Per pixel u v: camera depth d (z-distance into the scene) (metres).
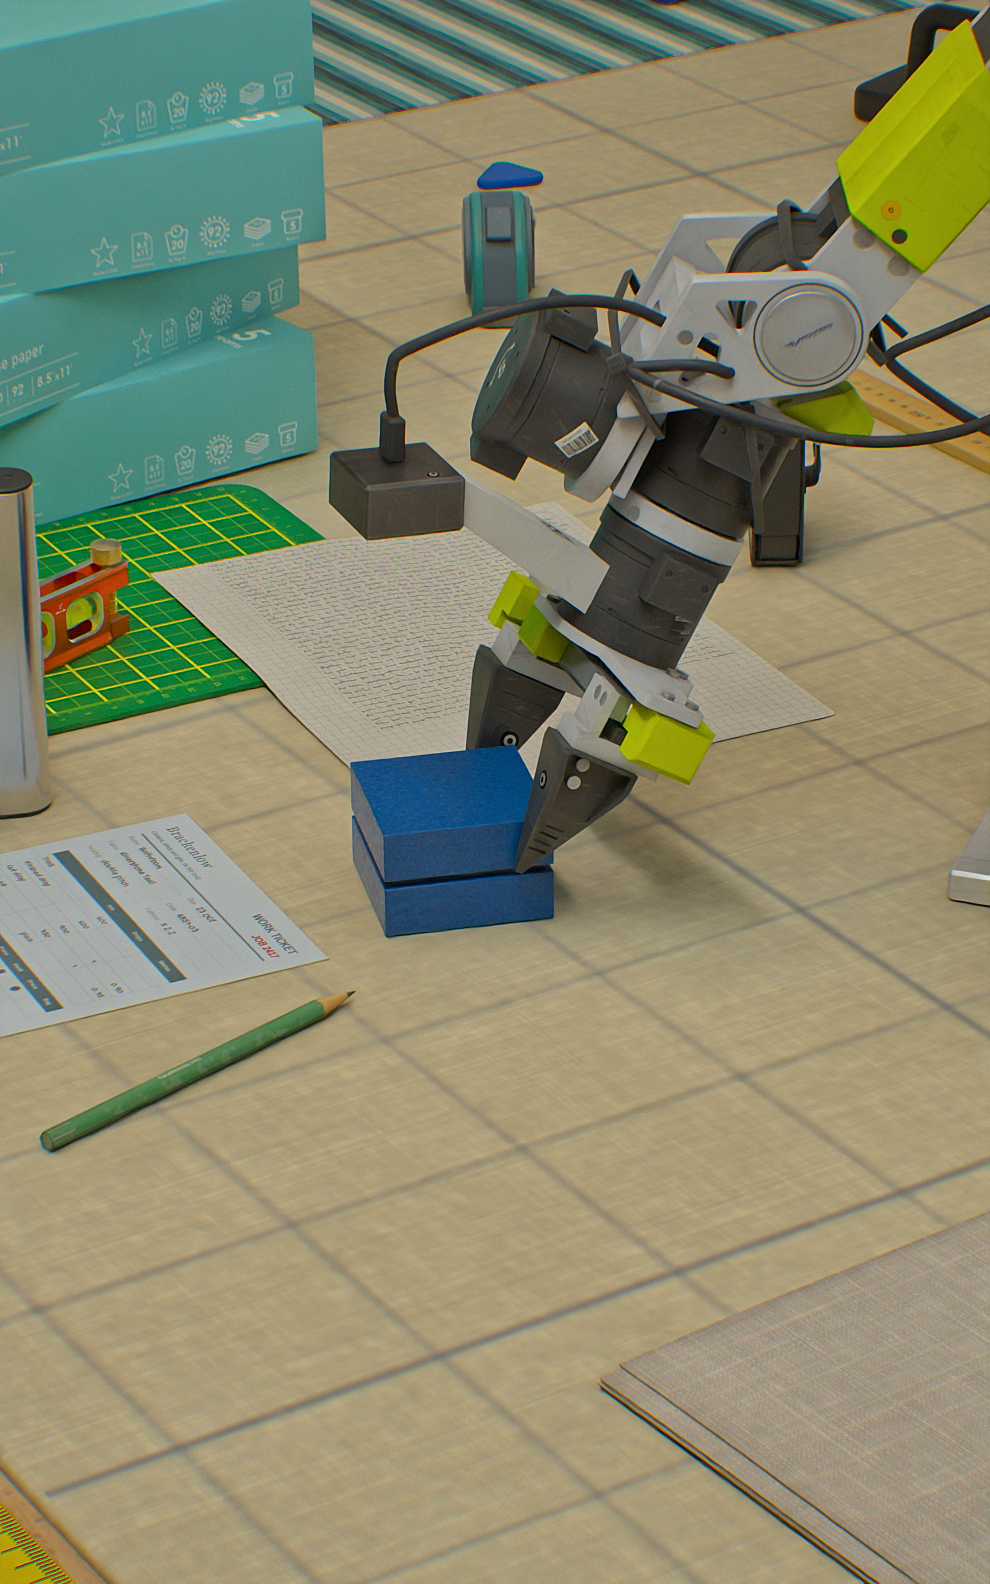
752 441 1.821
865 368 2.438
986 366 2.439
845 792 1.980
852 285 1.796
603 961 1.844
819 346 1.794
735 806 1.969
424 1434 1.543
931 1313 1.597
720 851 1.930
